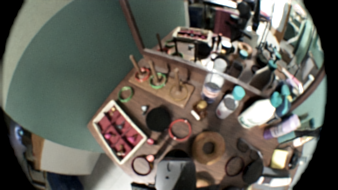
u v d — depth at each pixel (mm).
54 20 125
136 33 343
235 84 258
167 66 430
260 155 170
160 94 374
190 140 283
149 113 326
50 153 334
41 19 79
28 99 108
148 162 252
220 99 334
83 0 171
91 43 282
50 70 179
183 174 90
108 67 389
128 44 427
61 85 232
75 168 568
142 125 337
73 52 236
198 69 315
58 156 409
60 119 247
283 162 100
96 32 278
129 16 283
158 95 377
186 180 85
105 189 659
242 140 236
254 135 231
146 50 406
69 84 260
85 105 347
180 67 385
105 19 280
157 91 384
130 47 444
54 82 204
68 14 157
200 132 290
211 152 248
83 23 220
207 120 306
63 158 457
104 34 309
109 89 437
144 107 351
